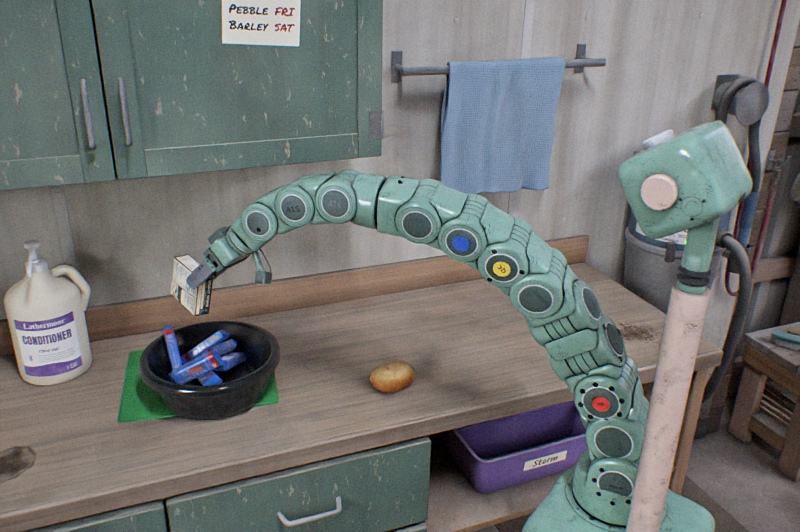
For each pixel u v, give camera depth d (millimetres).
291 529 1541
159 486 1366
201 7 1344
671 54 2172
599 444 1326
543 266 1235
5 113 1291
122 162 1391
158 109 1384
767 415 2875
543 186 2055
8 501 1303
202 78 1392
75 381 1659
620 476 1313
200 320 1910
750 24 2239
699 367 1824
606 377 1282
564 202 2236
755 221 2600
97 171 1381
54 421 1521
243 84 1425
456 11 1868
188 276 1433
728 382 2903
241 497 1460
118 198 1733
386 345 1830
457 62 1824
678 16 2129
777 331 2755
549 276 1235
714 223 984
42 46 1272
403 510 1643
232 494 1448
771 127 2440
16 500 1306
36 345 1593
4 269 1698
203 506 1433
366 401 1606
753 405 2861
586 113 2139
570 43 2029
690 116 2291
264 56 1420
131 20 1309
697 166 914
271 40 1412
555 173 2181
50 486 1341
